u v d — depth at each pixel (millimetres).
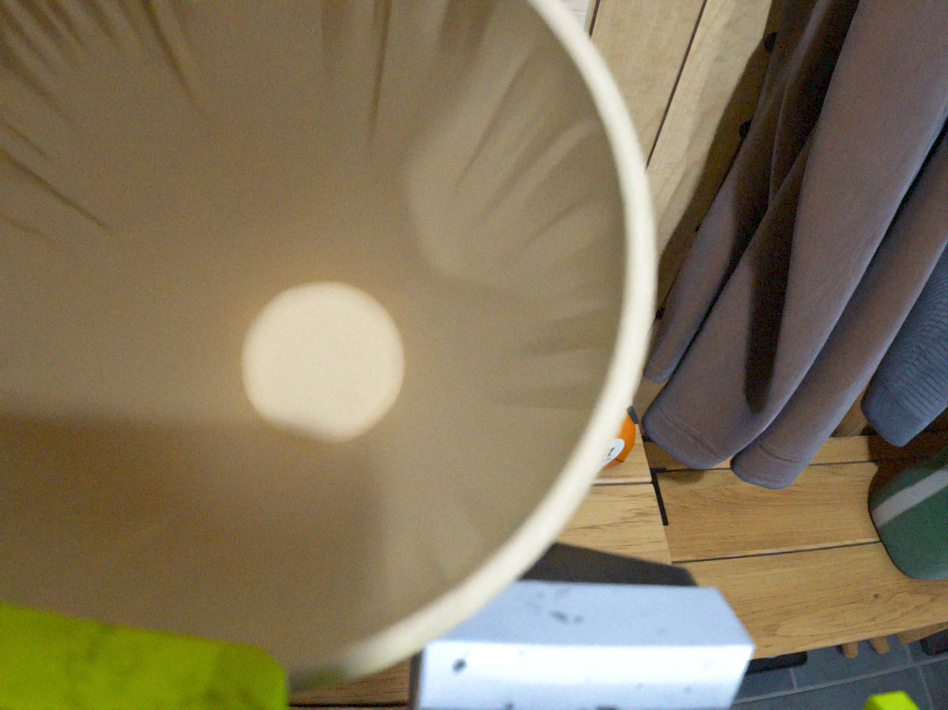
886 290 416
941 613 831
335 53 86
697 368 527
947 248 504
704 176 575
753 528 902
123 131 87
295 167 121
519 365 85
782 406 485
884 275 413
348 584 66
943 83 300
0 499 60
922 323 541
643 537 410
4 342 74
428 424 124
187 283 135
